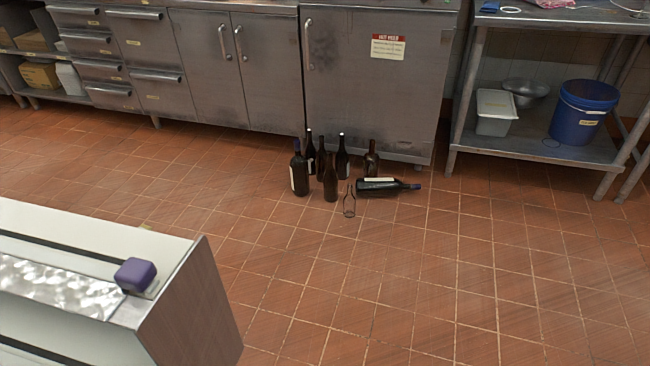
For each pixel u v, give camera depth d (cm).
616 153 190.6
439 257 174.6
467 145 200.2
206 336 46.3
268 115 223.0
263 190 214.4
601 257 171.7
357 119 201.6
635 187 206.1
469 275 166.5
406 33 166.6
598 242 178.2
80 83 267.3
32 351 41.6
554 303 155.1
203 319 44.9
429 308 155.1
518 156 194.4
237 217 198.7
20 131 272.0
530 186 209.7
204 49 207.5
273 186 216.7
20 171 235.7
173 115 245.7
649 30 144.4
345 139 212.0
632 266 167.6
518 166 223.2
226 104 227.2
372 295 160.6
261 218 197.5
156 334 36.4
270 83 208.7
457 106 231.6
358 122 202.6
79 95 273.1
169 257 40.8
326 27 175.4
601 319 149.2
